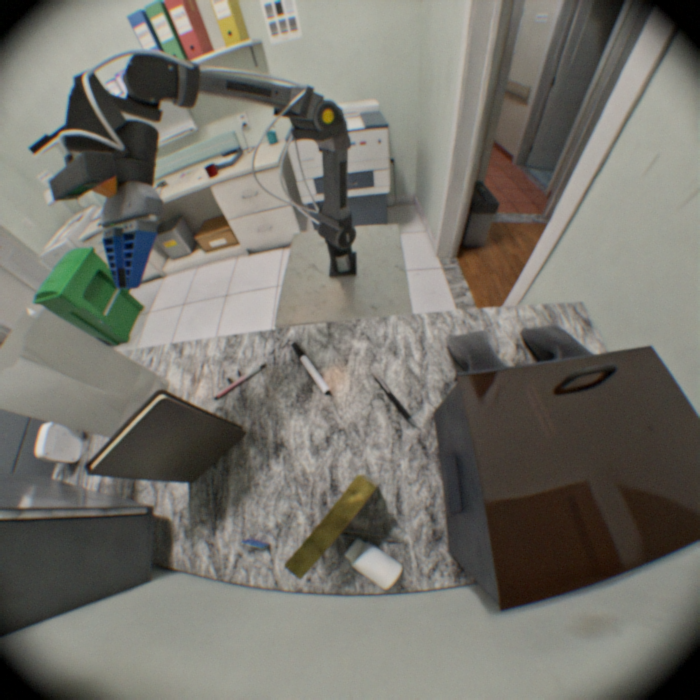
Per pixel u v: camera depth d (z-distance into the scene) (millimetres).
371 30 992
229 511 407
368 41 1050
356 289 668
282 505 406
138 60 151
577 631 146
